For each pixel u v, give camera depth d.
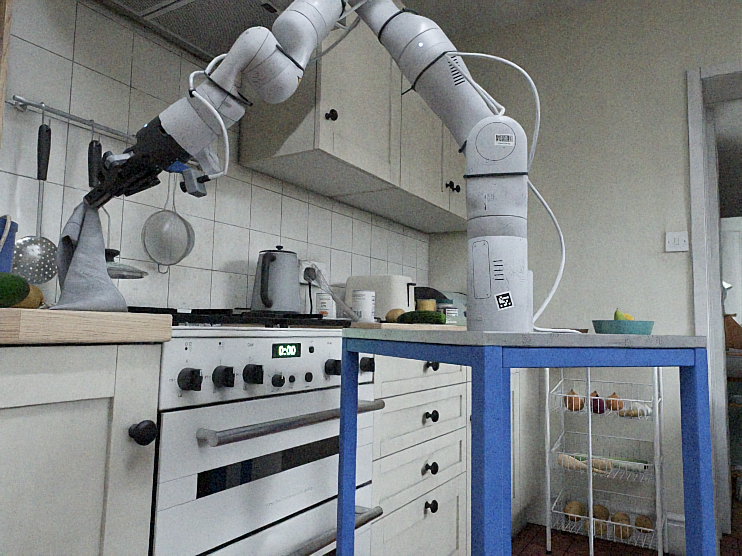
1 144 1.173
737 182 6.421
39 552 0.661
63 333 0.665
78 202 1.311
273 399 1.003
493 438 0.566
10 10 1.114
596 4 2.641
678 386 2.316
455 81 0.884
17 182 1.197
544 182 2.690
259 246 1.837
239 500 0.923
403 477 1.440
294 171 1.841
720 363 2.552
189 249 1.587
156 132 0.781
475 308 0.814
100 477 0.728
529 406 2.439
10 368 0.632
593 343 0.632
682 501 2.272
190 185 0.794
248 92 1.772
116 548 0.737
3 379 0.626
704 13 2.398
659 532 2.024
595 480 2.449
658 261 2.398
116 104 1.405
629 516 2.308
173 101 1.556
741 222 5.027
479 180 0.823
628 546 2.323
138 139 0.786
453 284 2.891
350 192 2.108
